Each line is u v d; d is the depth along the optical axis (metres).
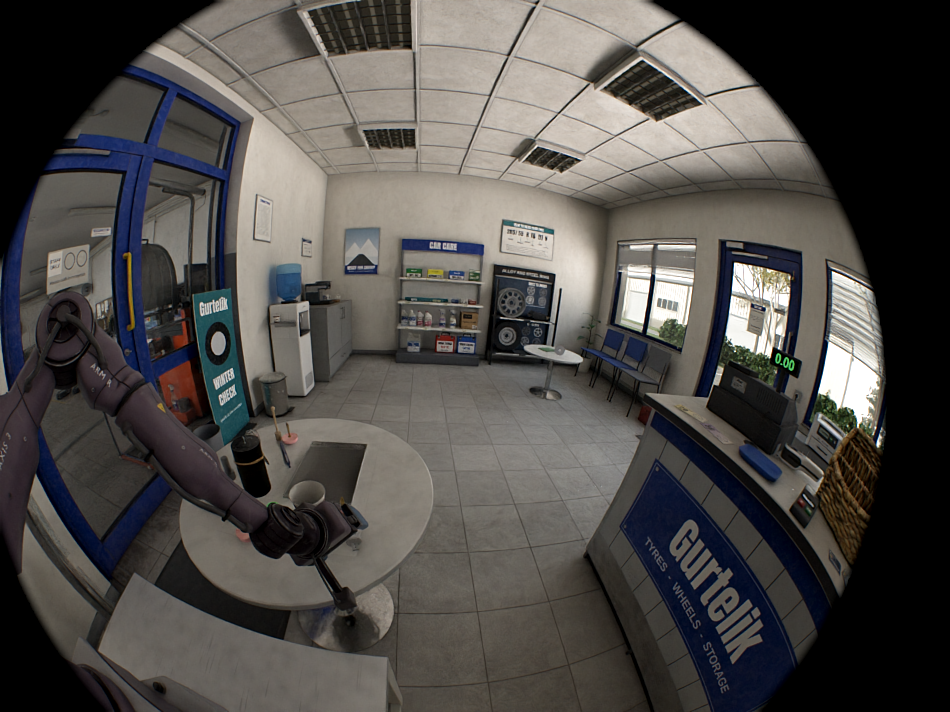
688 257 2.083
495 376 3.725
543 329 4.301
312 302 3.168
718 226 1.460
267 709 0.156
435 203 3.455
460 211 3.517
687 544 0.557
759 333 1.302
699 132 0.663
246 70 0.570
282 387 2.301
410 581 1.084
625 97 0.760
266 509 0.246
